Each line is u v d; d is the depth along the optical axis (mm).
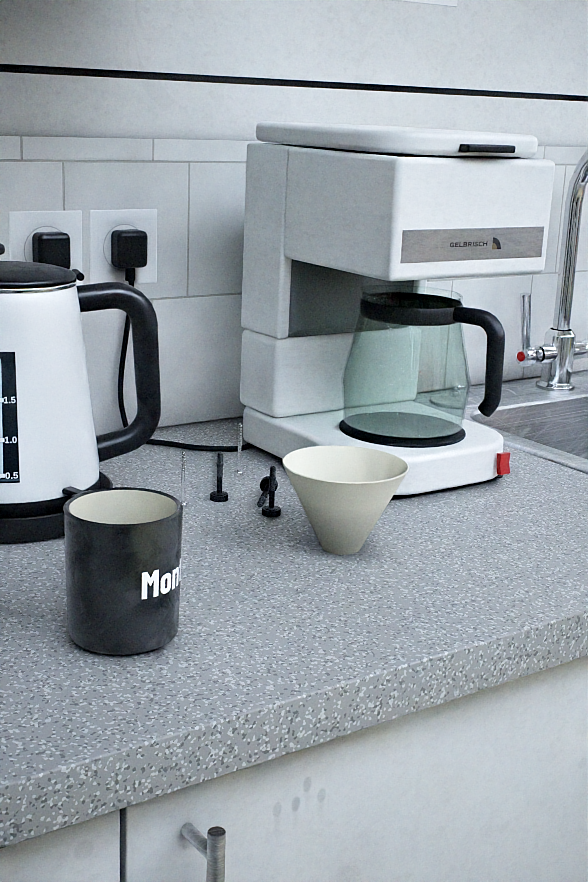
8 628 846
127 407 1342
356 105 1428
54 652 812
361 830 891
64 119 1225
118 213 1275
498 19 1520
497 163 1105
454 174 1078
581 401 1614
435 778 925
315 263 1160
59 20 1196
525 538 1067
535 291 1671
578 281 1716
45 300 990
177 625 837
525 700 965
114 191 1267
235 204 1356
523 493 1193
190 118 1306
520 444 1354
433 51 1474
